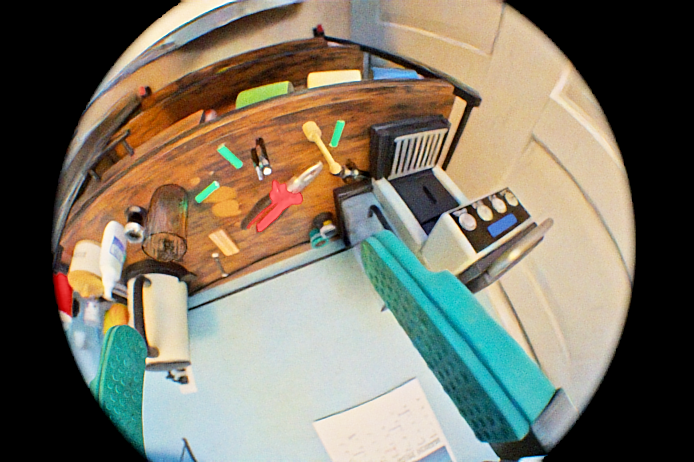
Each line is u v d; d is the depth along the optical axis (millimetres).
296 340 503
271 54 576
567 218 280
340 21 607
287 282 579
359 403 424
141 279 256
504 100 312
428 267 314
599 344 198
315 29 587
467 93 259
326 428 385
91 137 238
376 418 398
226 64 530
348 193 391
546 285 377
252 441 359
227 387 431
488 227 219
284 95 232
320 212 458
